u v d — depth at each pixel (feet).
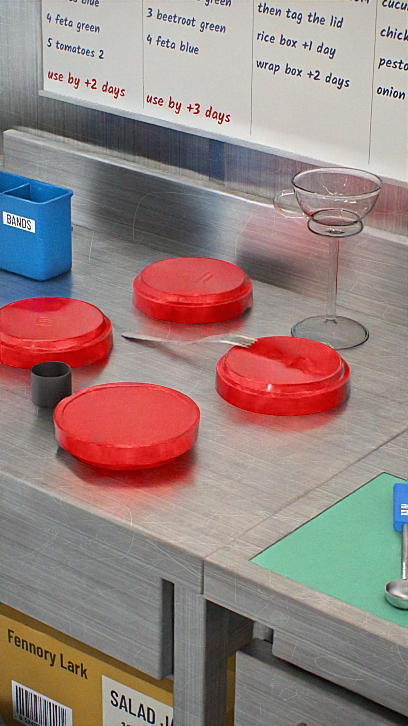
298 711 4.914
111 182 7.063
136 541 4.976
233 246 6.748
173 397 5.540
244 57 6.443
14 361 5.954
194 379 5.894
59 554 5.380
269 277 6.681
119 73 6.874
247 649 5.011
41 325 6.053
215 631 5.116
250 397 5.653
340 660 4.792
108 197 7.102
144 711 6.689
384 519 5.032
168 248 6.977
